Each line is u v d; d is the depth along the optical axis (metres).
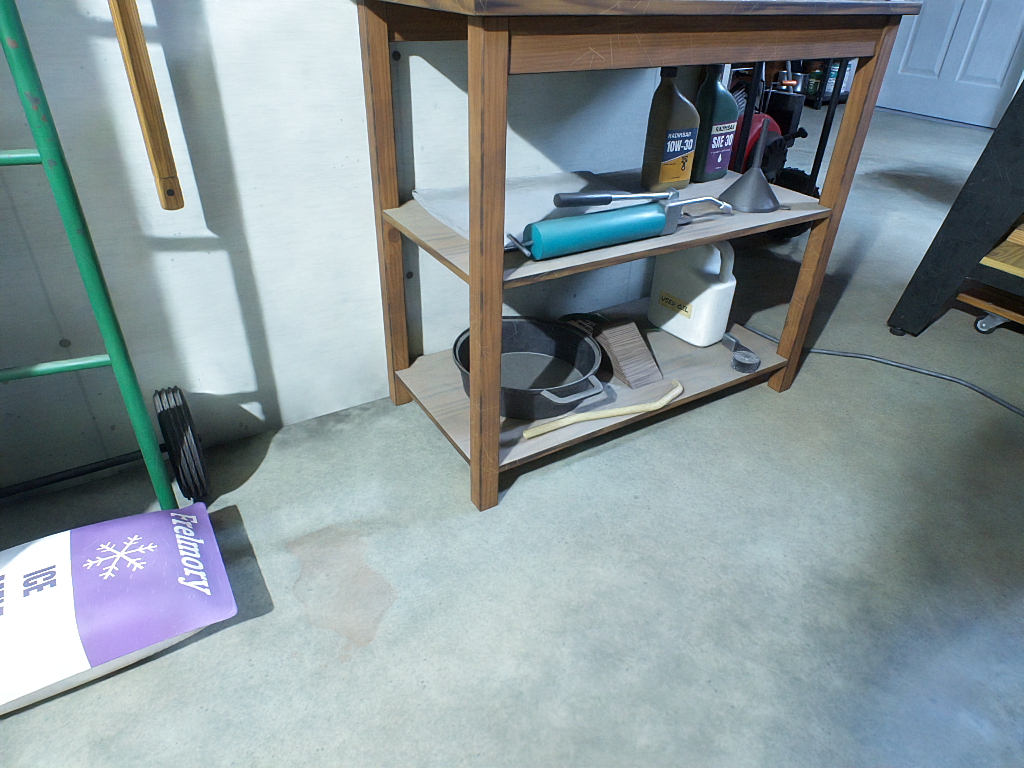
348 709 0.863
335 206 1.213
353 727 0.843
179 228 1.092
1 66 0.883
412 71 1.172
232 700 0.868
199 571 0.933
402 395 1.442
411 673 0.909
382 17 1.060
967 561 1.120
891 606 1.035
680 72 1.487
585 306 1.678
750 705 0.887
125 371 0.933
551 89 1.335
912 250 2.396
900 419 1.474
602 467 1.297
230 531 1.120
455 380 1.381
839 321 1.883
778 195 1.384
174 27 0.962
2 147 0.923
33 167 0.952
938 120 4.609
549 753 0.823
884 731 0.862
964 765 0.829
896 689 0.914
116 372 0.930
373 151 1.168
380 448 1.324
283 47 1.048
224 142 1.067
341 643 0.945
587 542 1.127
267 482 1.227
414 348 1.458
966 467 1.337
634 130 1.496
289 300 1.252
